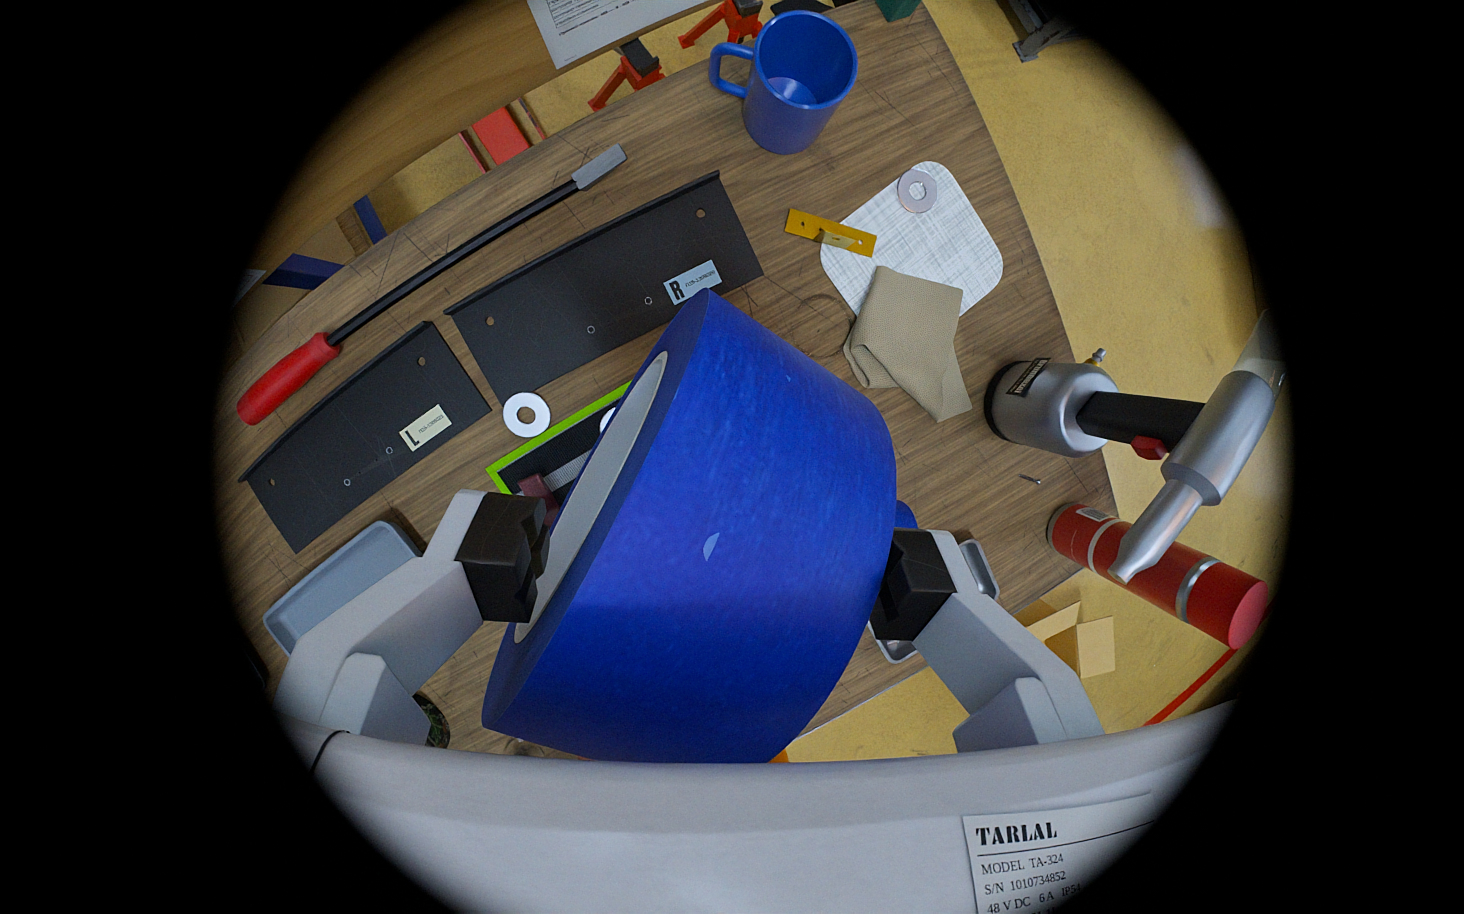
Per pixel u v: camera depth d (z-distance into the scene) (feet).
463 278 1.348
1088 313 4.731
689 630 0.239
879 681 1.843
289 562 1.435
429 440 1.417
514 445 1.470
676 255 1.409
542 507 0.278
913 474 1.676
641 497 0.226
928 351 1.561
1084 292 4.676
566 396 1.462
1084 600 5.508
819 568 0.266
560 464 1.490
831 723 5.341
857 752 5.492
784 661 0.261
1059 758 0.178
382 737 0.171
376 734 0.167
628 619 0.228
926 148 1.448
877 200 1.457
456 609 0.236
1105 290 4.705
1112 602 5.592
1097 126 4.321
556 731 0.258
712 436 0.248
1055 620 4.599
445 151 3.633
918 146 1.444
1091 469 1.780
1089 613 5.566
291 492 1.380
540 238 1.357
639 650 0.234
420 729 0.207
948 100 1.423
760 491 0.255
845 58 1.117
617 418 0.503
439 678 1.595
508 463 1.467
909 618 0.291
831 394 0.330
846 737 5.417
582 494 0.513
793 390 0.300
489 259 1.348
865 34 1.347
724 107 1.347
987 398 1.627
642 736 0.262
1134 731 0.195
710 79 1.226
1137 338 4.877
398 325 1.346
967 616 0.267
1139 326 4.851
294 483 1.376
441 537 0.234
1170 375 5.040
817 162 1.417
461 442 1.445
